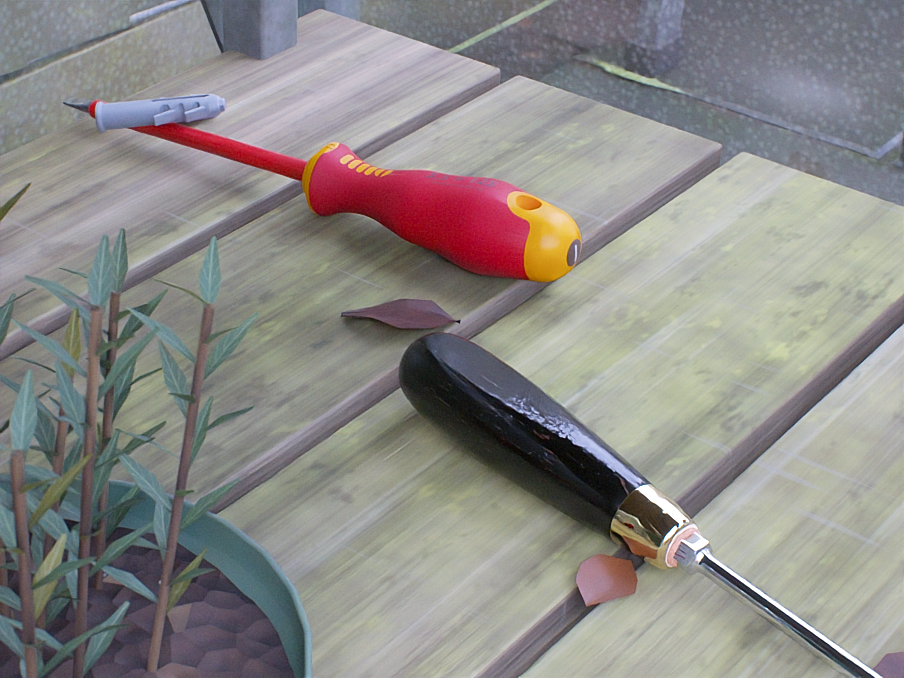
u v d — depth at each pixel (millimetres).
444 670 537
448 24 1744
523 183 778
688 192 777
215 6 890
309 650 390
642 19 1724
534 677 536
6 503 315
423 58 874
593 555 582
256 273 711
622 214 762
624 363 670
